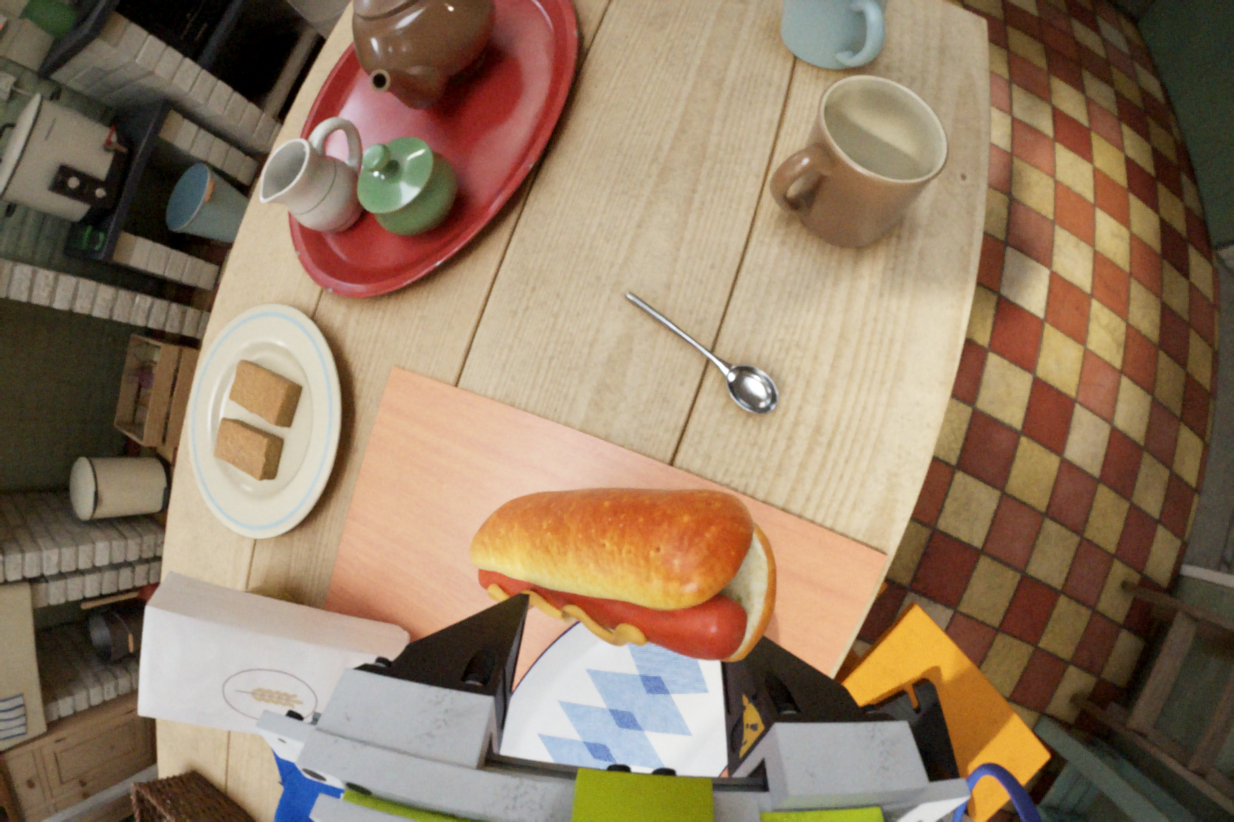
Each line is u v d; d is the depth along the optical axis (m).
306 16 0.979
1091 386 0.667
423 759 0.096
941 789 0.084
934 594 0.853
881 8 0.178
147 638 0.260
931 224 0.241
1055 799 0.595
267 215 0.438
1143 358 0.582
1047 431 0.729
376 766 0.094
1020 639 0.766
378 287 0.369
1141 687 0.568
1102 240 0.598
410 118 0.373
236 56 1.411
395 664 0.124
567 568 0.145
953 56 0.207
